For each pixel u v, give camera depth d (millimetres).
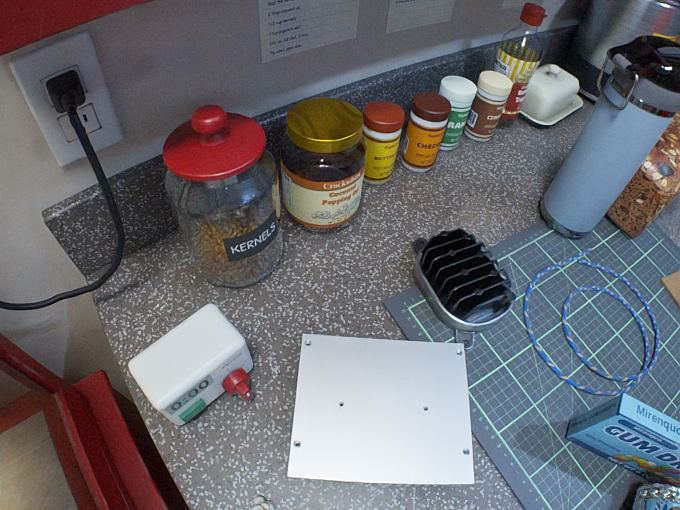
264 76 408
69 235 362
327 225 450
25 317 408
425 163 524
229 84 389
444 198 513
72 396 386
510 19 595
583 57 671
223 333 312
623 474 308
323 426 313
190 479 301
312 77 449
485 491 307
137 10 278
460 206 506
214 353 302
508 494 305
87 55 273
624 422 265
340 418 317
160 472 477
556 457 321
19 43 150
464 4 507
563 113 650
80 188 357
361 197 505
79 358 521
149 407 335
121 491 359
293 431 309
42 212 337
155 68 326
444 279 409
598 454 318
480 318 395
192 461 311
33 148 297
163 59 325
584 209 433
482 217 497
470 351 383
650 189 425
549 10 644
